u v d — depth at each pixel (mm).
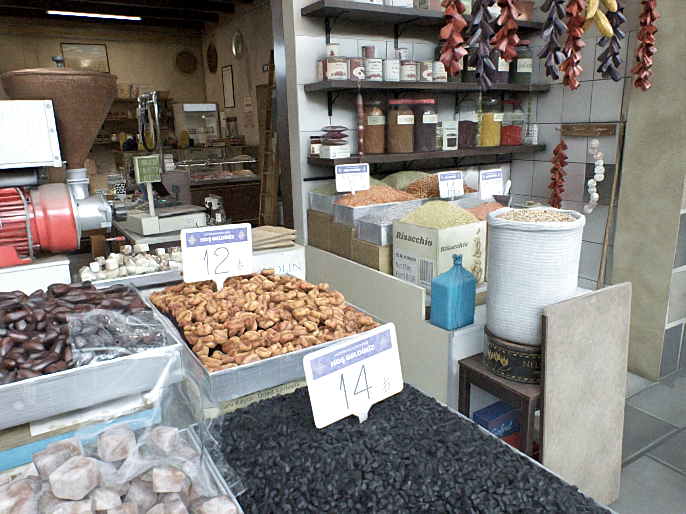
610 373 1976
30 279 1395
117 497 703
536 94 3540
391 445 848
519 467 844
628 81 3005
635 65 2909
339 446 830
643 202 2989
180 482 714
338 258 2725
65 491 653
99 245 1568
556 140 3464
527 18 3305
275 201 6122
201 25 8851
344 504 722
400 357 2379
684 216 2869
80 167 1488
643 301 3078
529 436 1816
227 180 7533
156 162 3134
